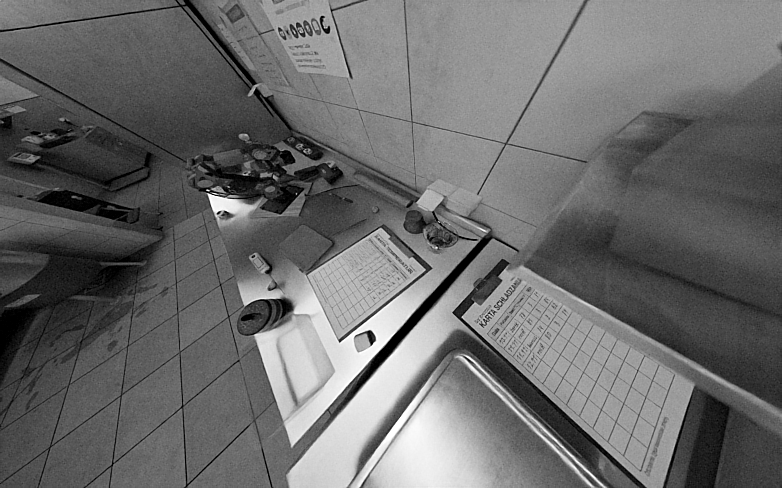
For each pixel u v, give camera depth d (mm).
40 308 1528
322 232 677
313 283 543
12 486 848
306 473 313
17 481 857
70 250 1509
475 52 236
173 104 901
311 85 619
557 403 319
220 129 1080
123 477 812
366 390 371
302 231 687
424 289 485
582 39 171
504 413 323
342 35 362
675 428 284
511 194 383
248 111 1115
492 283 460
